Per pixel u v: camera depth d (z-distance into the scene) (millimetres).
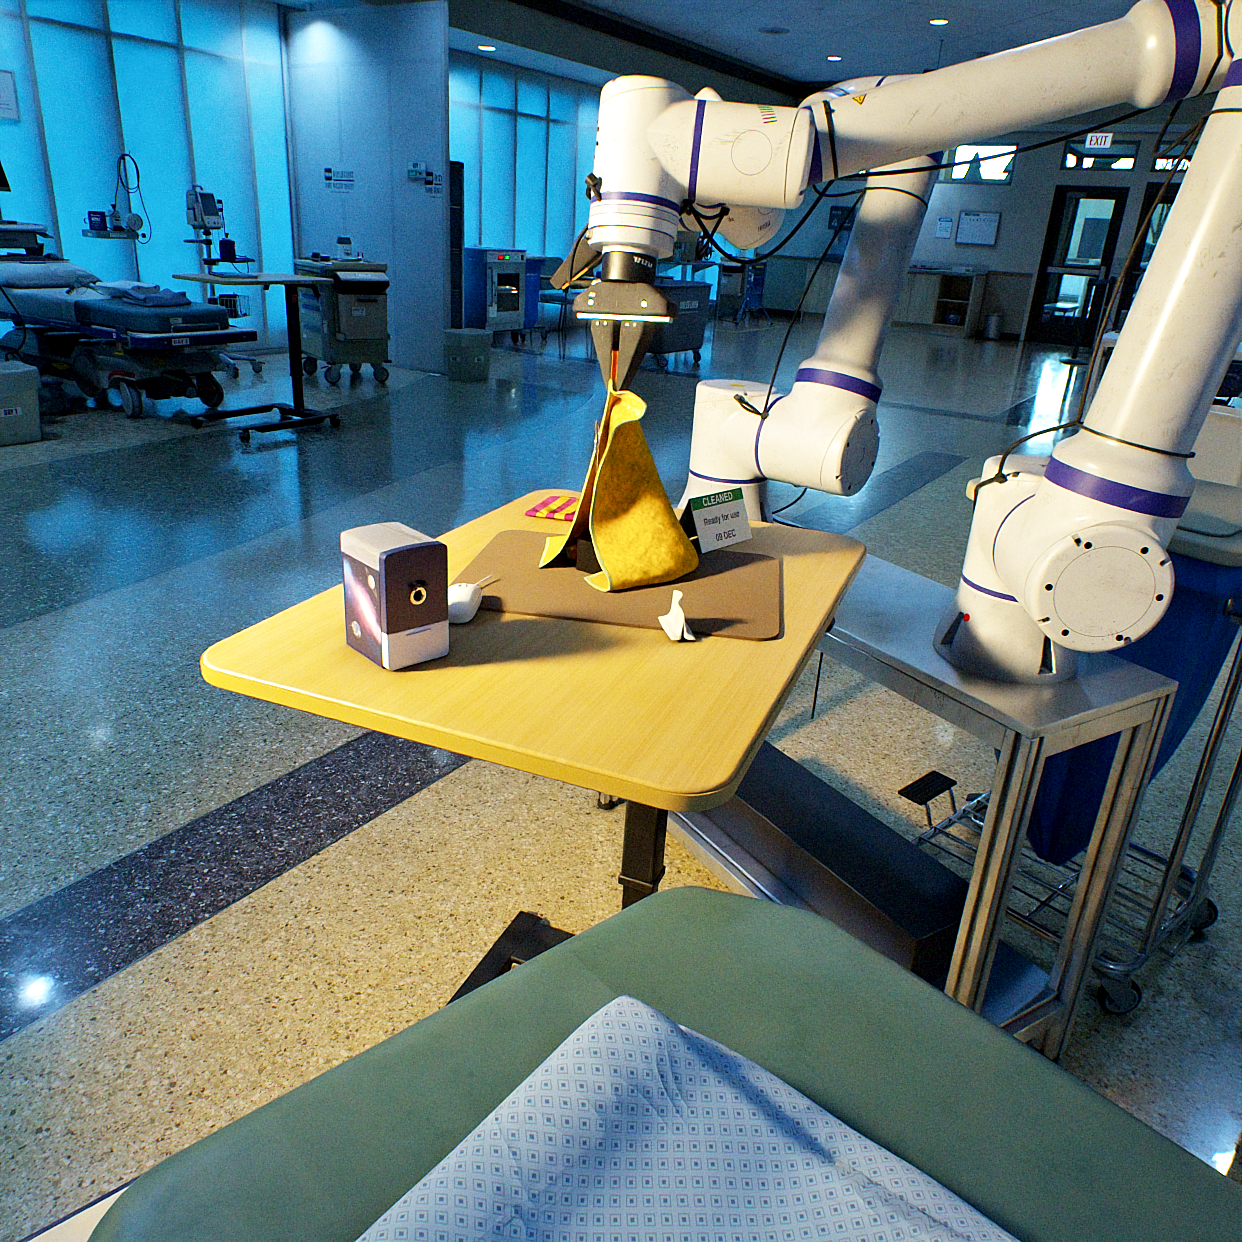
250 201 8251
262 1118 619
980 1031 721
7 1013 1619
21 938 1783
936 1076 679
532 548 1243
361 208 8227
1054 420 7877
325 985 1718
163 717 2568
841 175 1166
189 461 5071
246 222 8270
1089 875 1510
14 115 6607
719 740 811
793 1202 548
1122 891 2104
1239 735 2828
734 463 1845
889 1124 640
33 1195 1330
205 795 2244
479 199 10518
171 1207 560
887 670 1426
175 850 2049
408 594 880
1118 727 1339
